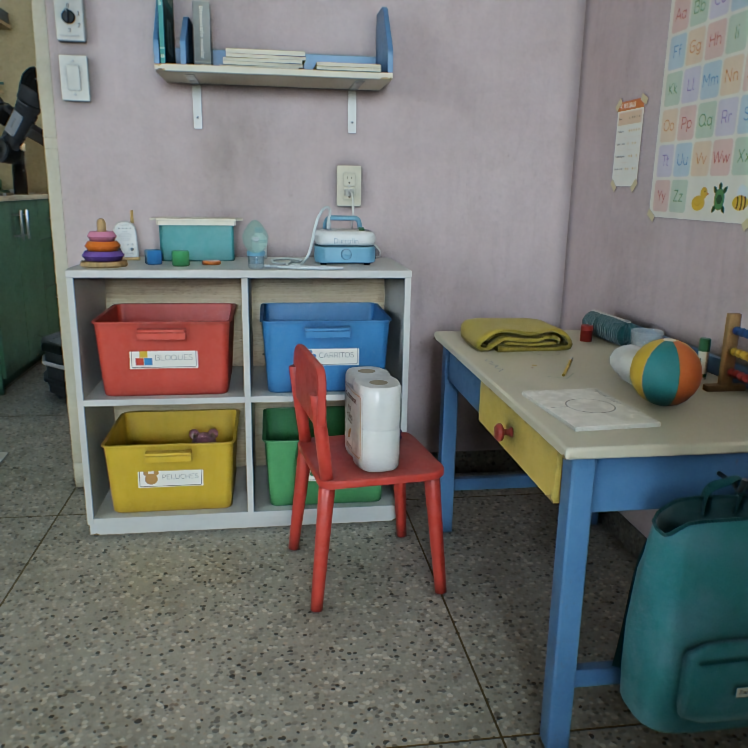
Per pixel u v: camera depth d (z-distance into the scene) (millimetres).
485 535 2008
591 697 1373
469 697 1367
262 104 2077
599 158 2071
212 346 1888
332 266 1885
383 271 1876
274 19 2027
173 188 2098
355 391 1628
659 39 1743
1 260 3195
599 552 1925
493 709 1337
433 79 2128
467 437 2425
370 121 2131
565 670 1192
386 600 1683
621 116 1933
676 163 1677
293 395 1789
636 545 1890
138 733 1263
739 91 1448
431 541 1688
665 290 1738
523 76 2163
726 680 1049
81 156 2041
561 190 2265
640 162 1843
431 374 2352
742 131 1442
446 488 1985
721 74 1505
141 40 1991
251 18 2017
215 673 1421
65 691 1363
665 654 1068
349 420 1693
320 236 1954
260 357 2243
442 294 2292
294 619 1603
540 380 1449
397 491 1937
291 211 2162
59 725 1278
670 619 1060
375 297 2249
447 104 2151
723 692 1052
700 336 1599
